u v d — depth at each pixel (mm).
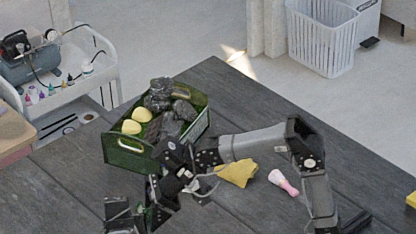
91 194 2824
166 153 2321
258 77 4602
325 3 4666
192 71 3299
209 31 4944
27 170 2923
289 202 2758
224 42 4856
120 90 3538
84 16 5116
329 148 2941
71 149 2994
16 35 3364
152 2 5199
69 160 2952
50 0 3647
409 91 4459
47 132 3679
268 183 2827
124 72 4686
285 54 4746
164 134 2855
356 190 2785
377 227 2662
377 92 4464
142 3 5195
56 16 3701
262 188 2811
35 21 3661
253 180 2840
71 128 3628
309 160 2265
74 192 2834
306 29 4513
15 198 2825
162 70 4685
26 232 2710
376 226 2665
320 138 2308
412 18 4663
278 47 4701
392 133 4222
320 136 2315
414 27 4679
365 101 4414
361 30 4700
